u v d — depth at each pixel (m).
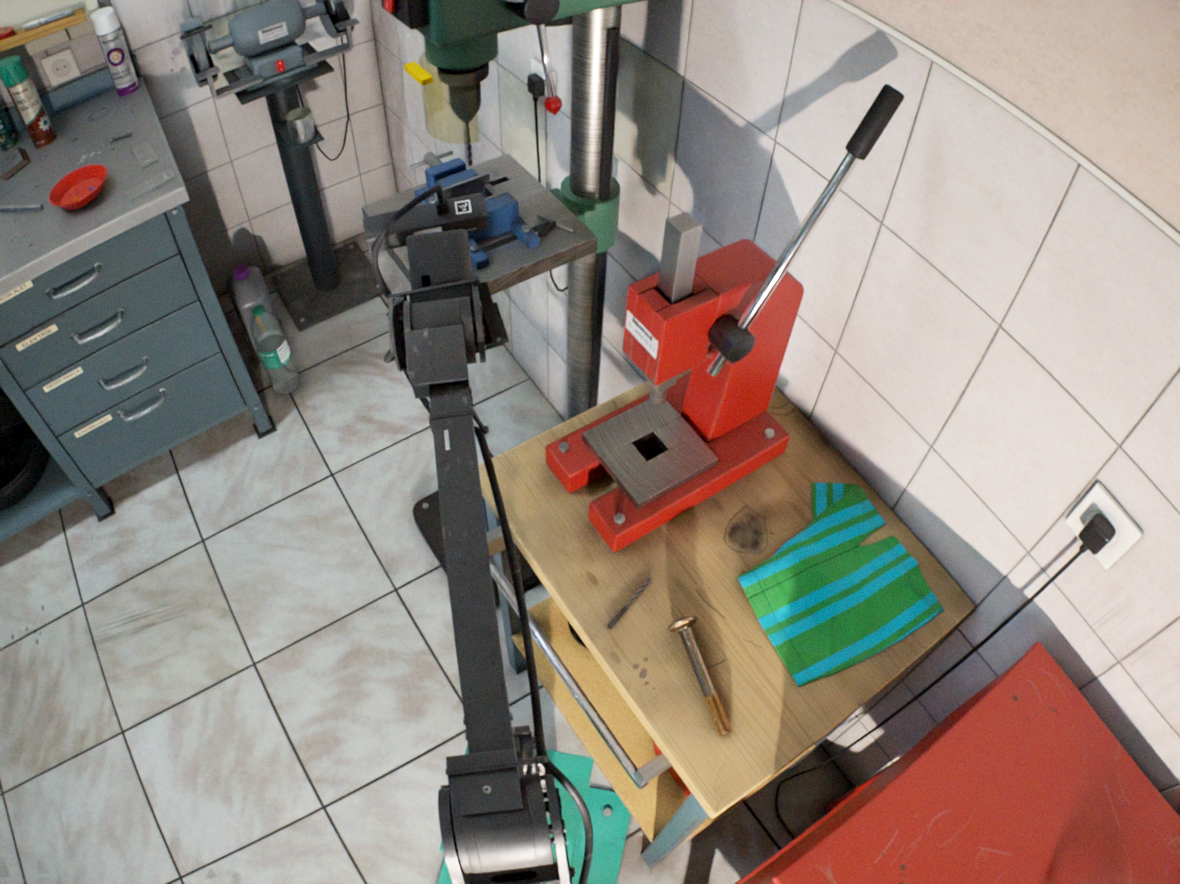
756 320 0.978
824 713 0.982
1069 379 0.770
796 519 1.148
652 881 1.558
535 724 0.580
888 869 0.761
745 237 1.182
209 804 1.605
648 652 1.030
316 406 2.259
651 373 0.948
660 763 0.972
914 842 0.777
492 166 1.323
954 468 1.005
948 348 0.923
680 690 1.000
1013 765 0.823
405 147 2.367
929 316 0.928
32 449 1.988
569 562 1.102
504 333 0.861
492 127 1.765
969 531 1.028
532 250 1.196
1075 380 0.763
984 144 0.729
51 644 1.795
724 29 0.982
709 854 1.592
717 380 1.073
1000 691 0.879
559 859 0.515
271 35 1.731
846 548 1.112
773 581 1.073
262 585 1.932
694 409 1.155
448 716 1.764
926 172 0.821
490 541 1.150
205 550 1.982
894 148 0.845
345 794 1.648
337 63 2.151
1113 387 0.718
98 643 1.810
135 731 1.687
